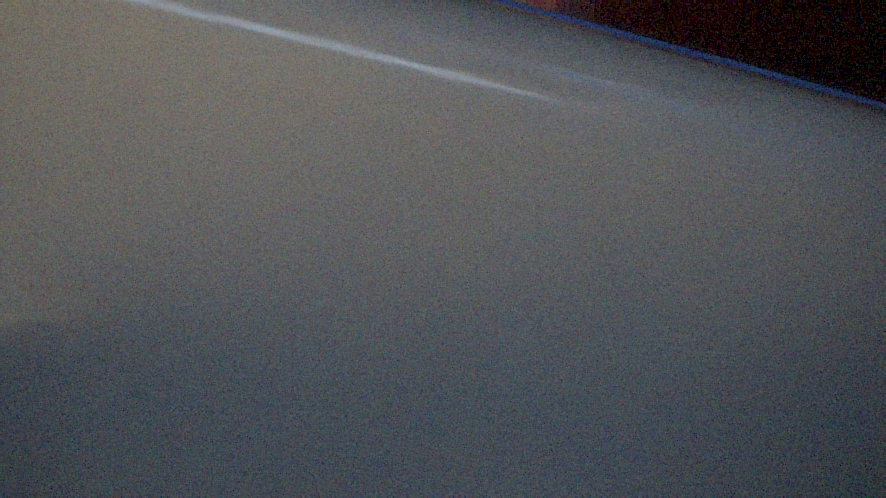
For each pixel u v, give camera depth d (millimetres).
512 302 91
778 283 88
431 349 92
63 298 95
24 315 96
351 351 92
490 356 91
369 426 92
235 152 93
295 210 92
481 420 91
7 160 95
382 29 92
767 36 358
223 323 94
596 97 90
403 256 91
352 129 91
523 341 91
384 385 92
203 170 93
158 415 95
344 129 91
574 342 90
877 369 87
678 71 91
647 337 89
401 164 91
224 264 93
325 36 92
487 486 92
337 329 92
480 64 91
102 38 94
